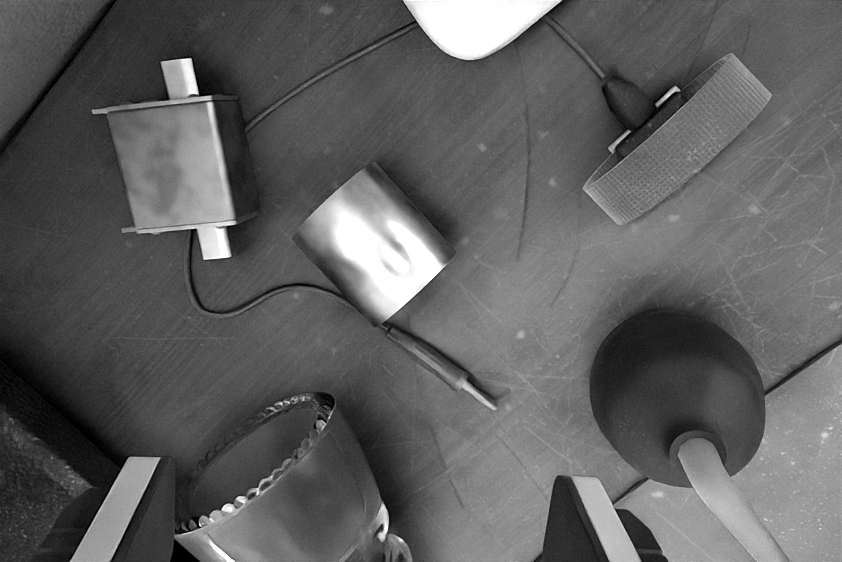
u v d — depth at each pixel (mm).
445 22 281
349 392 353
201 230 327
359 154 323
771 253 306
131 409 375
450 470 354
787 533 330
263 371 358
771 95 263
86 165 346
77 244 357
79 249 357
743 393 252
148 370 368
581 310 324
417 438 353
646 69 296
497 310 330
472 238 324
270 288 346
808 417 317
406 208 294
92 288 361
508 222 320
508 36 282
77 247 357
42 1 298
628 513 135
